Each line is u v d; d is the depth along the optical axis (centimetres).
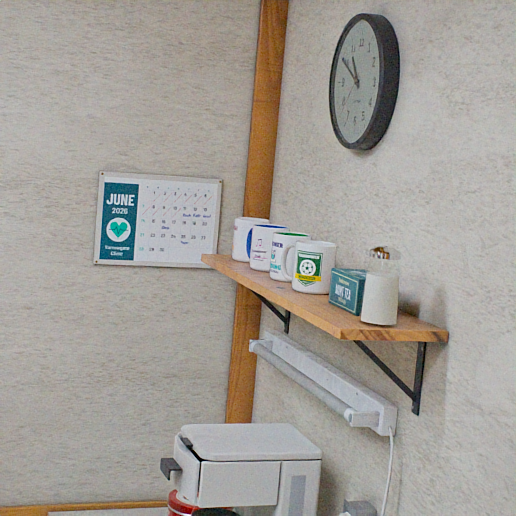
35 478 271.1
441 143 194.6
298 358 247.1
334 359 235.5
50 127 259.9
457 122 189.6
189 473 217.8
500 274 174.6
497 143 177.1
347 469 226.9
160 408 278.5
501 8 178.0
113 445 276.1
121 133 265.3
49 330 266.8
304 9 261.3
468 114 186.2
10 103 256.4
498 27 178.6
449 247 190.3
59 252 264.8
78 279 267.2
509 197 173.1
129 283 271.3
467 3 188.4
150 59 264.9
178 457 222.5
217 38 269.2
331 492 234.2
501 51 177.3
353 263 228.1
